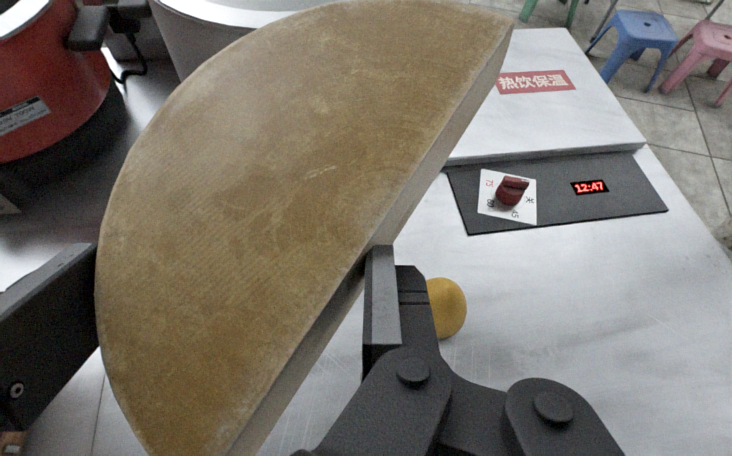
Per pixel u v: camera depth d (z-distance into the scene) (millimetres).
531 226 500
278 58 108
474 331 425
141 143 101
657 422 390
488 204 513
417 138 97
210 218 92
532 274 468
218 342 83
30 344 76
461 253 476
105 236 93
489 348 417
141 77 598
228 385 80
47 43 395
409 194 101
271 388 81
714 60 1992
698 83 1998
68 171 476
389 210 92
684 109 1881
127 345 84
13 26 361
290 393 99
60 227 455
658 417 392
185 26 350
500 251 481
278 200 93
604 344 428
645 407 397
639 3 2388
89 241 448
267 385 80
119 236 93
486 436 55
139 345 84
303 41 110
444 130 100
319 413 372
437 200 516
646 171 572
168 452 77
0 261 428
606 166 565
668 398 403
